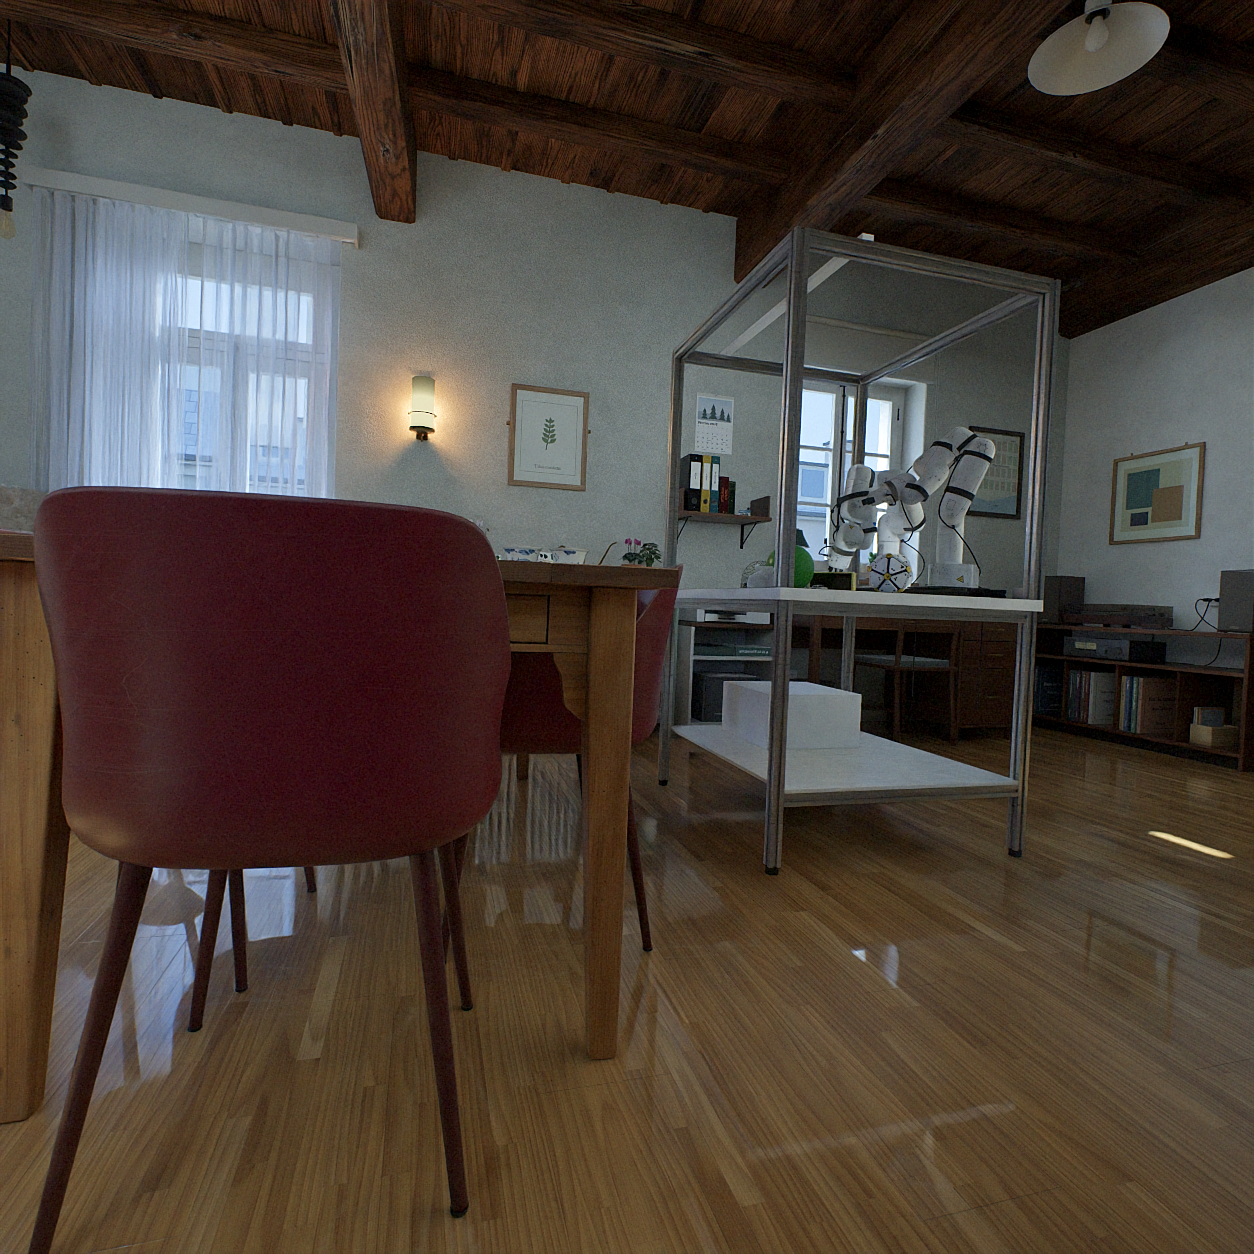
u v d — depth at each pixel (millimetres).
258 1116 947
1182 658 4185
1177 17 2732
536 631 1054
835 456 4735
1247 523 3877
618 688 1075
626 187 3997
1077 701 4396
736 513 4323
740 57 2889
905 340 4594
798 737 2431
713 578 4295
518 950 1423
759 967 1394
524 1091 1016
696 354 2748
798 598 1859
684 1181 869
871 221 4241
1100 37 2052
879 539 2644
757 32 2885
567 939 1477
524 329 3926
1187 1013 1291
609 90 3245
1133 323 4545
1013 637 4074
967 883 1877
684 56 2870
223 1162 869
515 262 3900
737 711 2631
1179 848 2244
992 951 1500
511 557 1519
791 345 1829
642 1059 1098
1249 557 3862
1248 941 1598
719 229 4228
